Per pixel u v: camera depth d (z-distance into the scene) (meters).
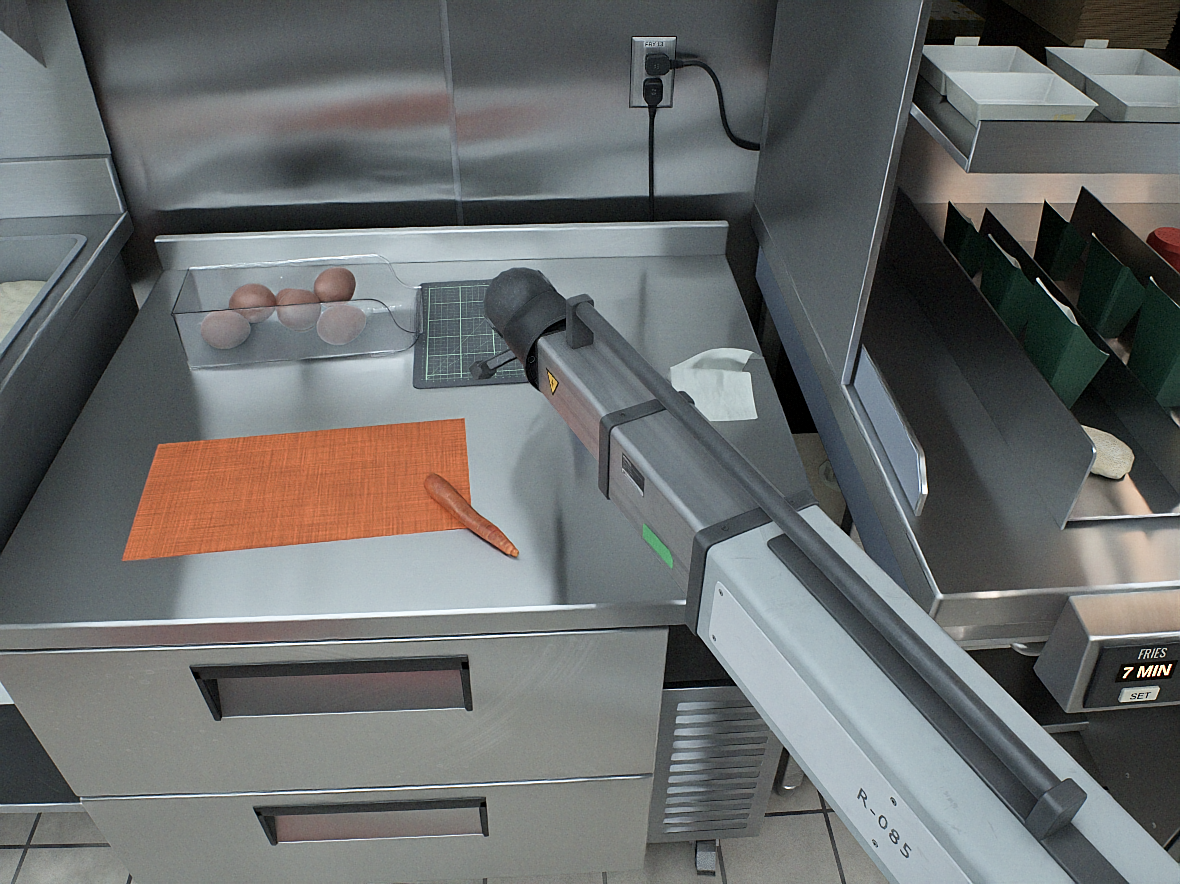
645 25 1.451
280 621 1.007
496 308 0.899
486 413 1.288
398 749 1.176
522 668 1.084
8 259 1.480
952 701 0.488
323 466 1.197
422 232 1.581
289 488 1.164
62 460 1.203
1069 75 0.980
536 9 1.426
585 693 1.124
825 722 0.534
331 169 1.568
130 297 1.588
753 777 1.382
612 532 1.112
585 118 1.542
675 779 1.375
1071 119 0.888
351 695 1.116
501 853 1.368
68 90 1.420
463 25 1.434
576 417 0.796
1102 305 1.212
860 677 0.528
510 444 1.237
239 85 1.467
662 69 1.468
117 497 1.150
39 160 1.473
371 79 1.477
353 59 1.455
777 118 1.424
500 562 1.073
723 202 1.655
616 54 1.478
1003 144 0.819
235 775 1.194
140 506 1.136
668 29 1.457
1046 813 0.440
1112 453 1.028
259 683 1.105
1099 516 0.971
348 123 1.520
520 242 1.604
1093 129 0.814
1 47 1.370
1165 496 0.996
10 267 1.488
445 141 1.551
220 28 1.410
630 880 1.584
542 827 1.325
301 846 1.322
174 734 1.129
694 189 1.635
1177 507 0.982
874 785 0.506
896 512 1.003
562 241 1.608
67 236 1.470
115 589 1.033
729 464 0.631
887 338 1.261
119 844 1.293
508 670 1.085
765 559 0.599
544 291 0.902
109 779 1.185
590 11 1.433
